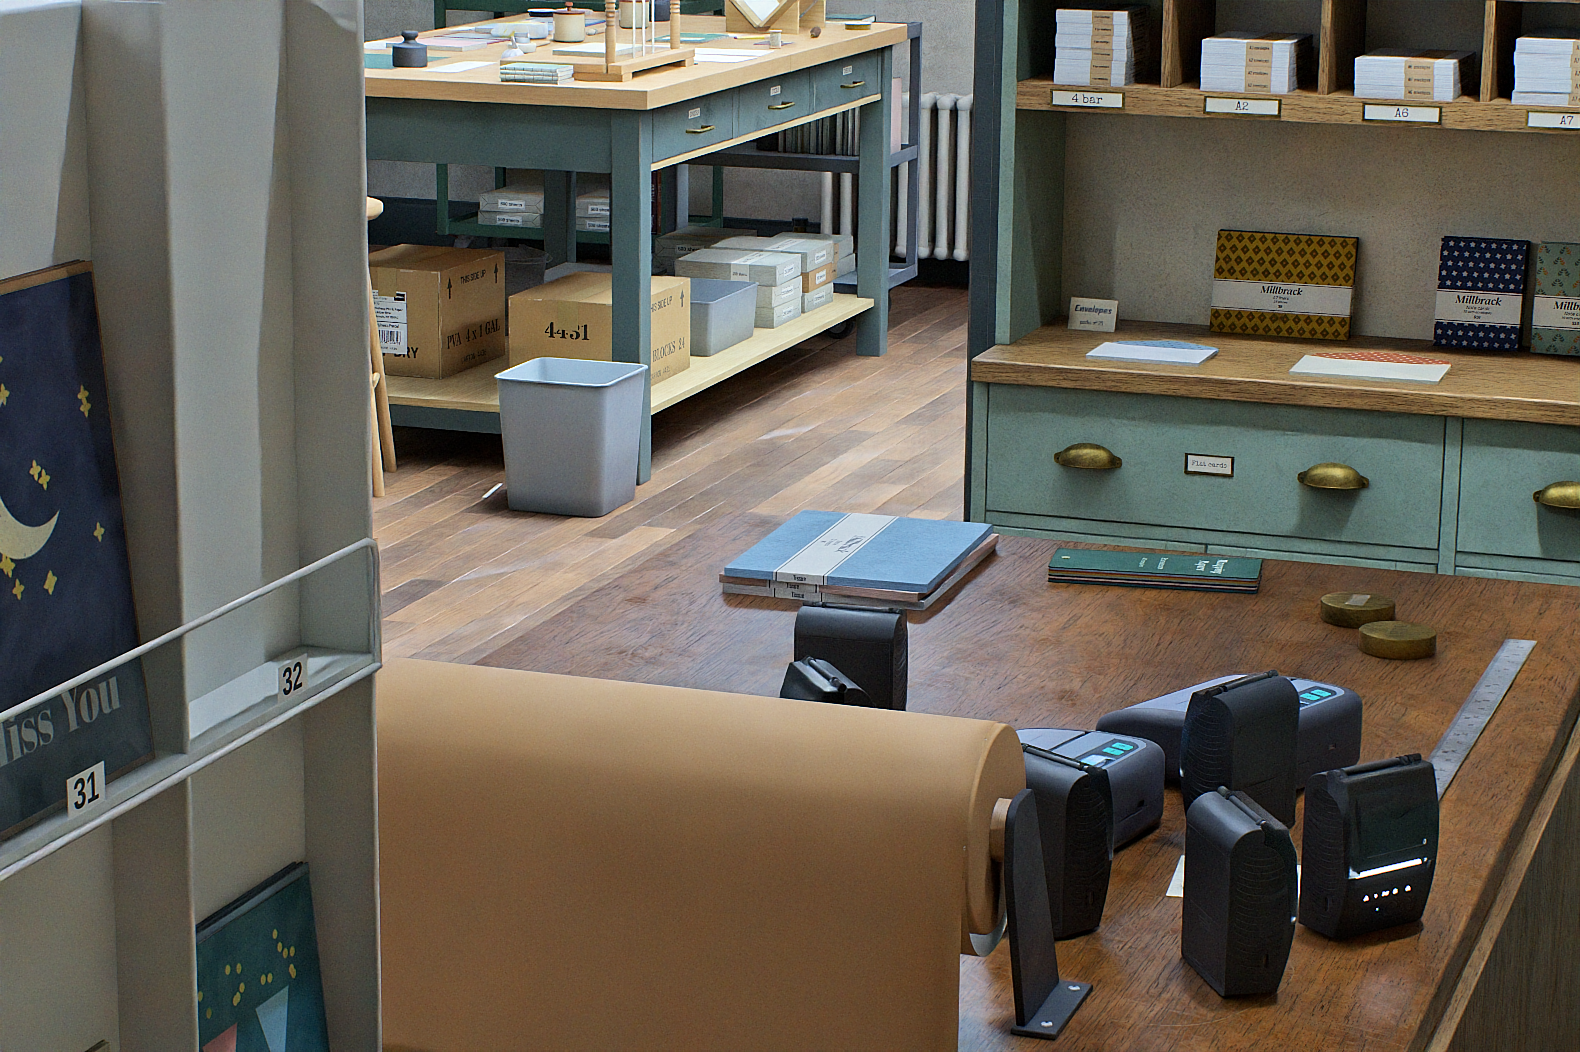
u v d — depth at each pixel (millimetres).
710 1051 2022
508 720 2039
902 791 1954
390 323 8146
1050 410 4335
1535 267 4443
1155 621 2988
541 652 2867
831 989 1987
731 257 8963
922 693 2757
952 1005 1963
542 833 2028
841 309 9177
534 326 7966
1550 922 2632
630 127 7576
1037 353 4381
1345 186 4503
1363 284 4523
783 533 3195
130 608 1110
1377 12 4441
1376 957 2173
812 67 8667
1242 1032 2045
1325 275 4501
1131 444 4309
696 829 1994
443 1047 2083
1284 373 4261
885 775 1959
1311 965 2158
